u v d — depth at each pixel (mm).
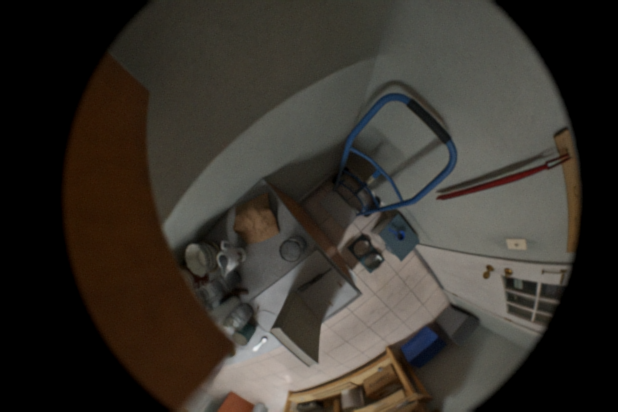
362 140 935
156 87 100
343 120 693
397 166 815
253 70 217
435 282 1313
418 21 172
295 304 447
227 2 65
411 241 1102
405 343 1183
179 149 224
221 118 258
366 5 167
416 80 354
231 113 268
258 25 136
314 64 297
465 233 589
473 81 193
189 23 59
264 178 621
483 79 161
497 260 389
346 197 1493
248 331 443
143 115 72
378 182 1169
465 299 894
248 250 551
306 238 555
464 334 710
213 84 183
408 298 1303
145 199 54
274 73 256
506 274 324
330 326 1284
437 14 113
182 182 289
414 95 408
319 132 636
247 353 463
